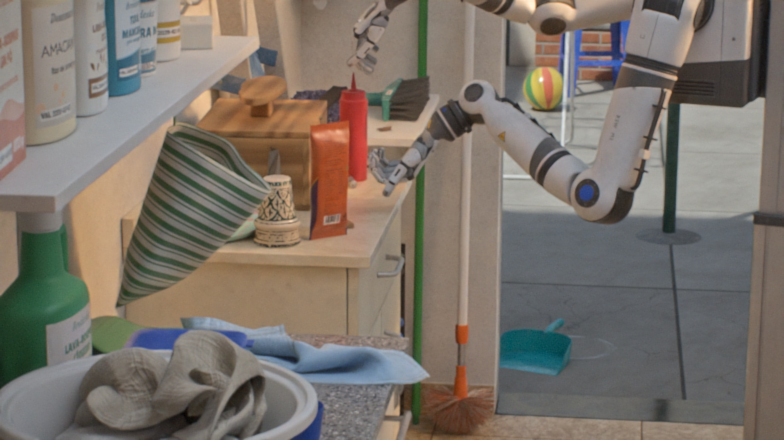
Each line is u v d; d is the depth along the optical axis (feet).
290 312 10.501
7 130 6.593
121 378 7.129
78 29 7.546
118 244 10.428
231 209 9.336
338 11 16.140
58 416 7.363
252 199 9.360
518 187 25.472
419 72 16.034
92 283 9.930
